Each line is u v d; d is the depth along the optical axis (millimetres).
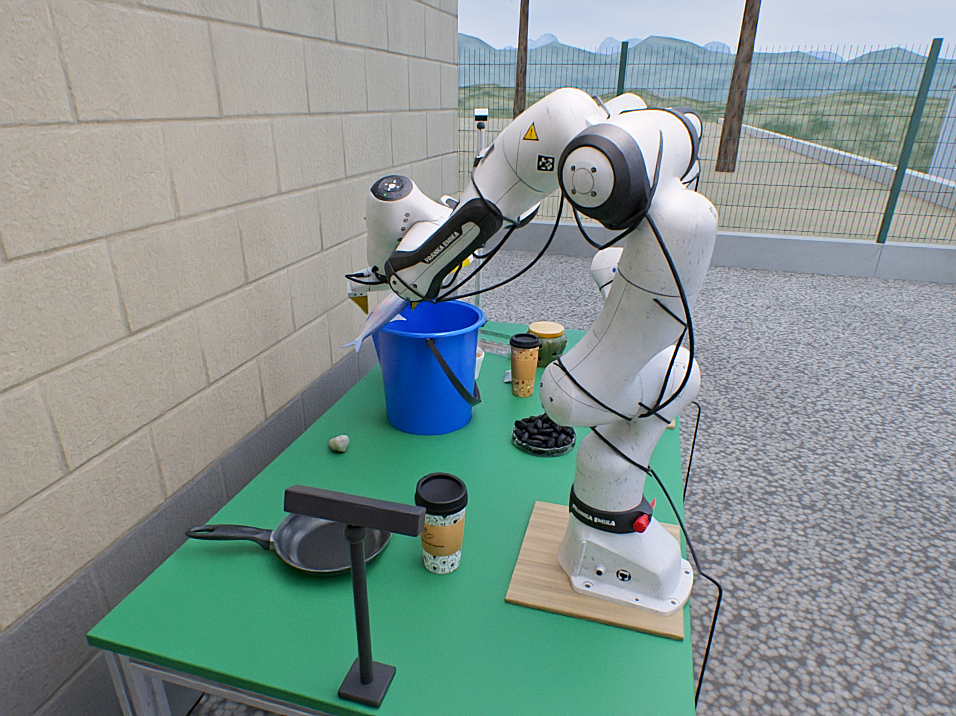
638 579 961
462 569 1044
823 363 3741
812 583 2024
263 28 1524
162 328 1318
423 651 888
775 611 1911
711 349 3932
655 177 693
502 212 861
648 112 745
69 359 1107
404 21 2323
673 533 1123
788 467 2668
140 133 1199
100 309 1159
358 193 2128
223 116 1424
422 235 994
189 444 1446
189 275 1377
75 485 1153
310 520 1138
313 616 946
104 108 1114
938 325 4412
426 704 811
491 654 885
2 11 924
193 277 1390
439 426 1451
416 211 1005
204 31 1330
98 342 1163
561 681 845
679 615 944
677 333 809
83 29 1056
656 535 978
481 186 852
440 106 2824
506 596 976
